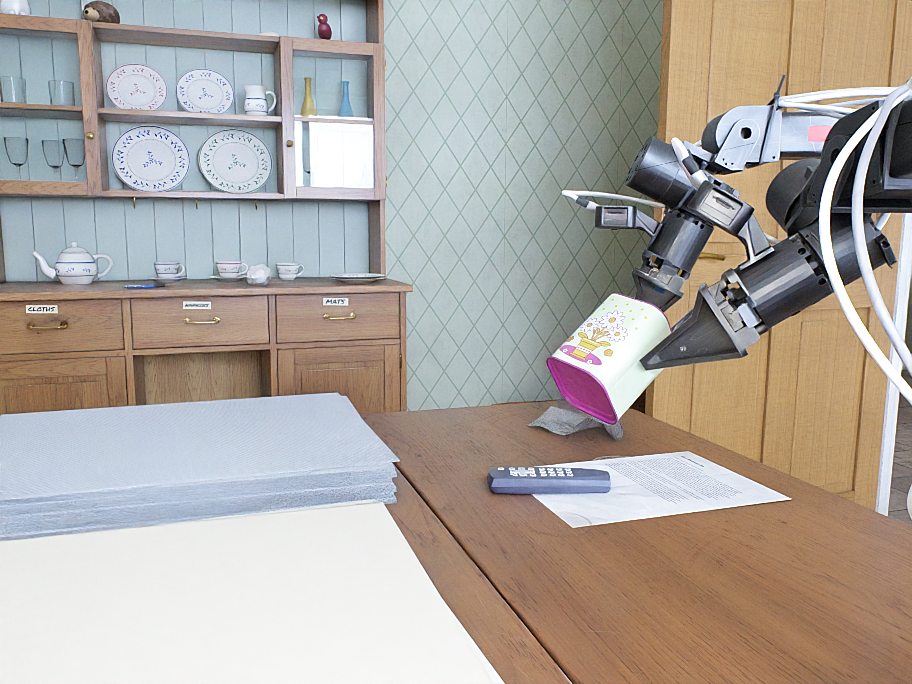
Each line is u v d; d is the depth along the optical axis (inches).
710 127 34.18
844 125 22.06
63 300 91.15
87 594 24.39
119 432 40.62
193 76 106.92
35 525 31.47
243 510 33.86
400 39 116.75
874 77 91.05
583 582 27.83
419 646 21.47
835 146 22.06
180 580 25.38
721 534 32.34
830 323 94.13
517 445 45.32
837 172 17.56
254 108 104.42
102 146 100.12
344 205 116.46
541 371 132.51
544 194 127.88
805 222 24.33
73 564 26.53
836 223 23.30
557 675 22.02
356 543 28.42
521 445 45.33
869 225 22.79
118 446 38.05
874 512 35.03
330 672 20.20
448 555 30.03
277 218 113.64
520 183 126.26
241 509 33.83
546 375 132.93
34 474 33.71
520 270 128.52
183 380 112.83
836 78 88.99
